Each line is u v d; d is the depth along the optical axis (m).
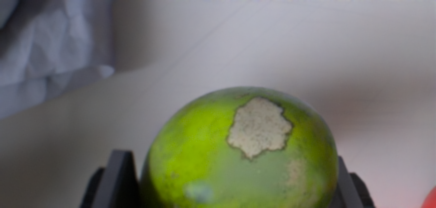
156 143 0.092
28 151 0.103
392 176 0.173
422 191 0.179
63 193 0.108
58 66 0.108
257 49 0.158
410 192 0.175
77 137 0.116
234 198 0.077
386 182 0.171
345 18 0.181
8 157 0.097
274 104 0.088
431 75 0.197
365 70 0.179
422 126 0.187
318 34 0.173
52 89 0.112
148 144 0.129
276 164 0.079
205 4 0.152
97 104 0.122
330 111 0.167
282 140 0.081
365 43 0.183
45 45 0.106
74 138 0.115
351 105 0.172
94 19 0.115
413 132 0.184
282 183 0.079
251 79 0.154
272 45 0.162
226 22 0.155
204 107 0.088
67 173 0.110
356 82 0.176
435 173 0.184
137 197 0.097
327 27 0.176
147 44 0.137
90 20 0.114
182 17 0.146
